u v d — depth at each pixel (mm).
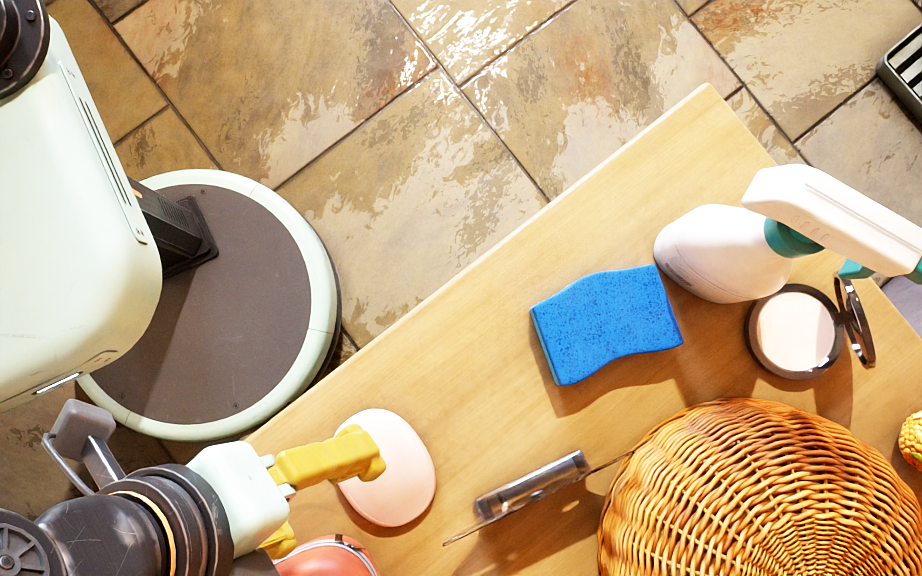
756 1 1408
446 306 579
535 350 577
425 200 1359
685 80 1389
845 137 1385
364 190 1360
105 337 454
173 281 1134
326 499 564
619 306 554
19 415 1309
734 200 592
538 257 584
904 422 577
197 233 1107
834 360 571
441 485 566
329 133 1368
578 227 587
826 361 570
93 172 458
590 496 567
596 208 589
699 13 1404
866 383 580
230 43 1381
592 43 1394
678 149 595
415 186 1361
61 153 449
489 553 562
